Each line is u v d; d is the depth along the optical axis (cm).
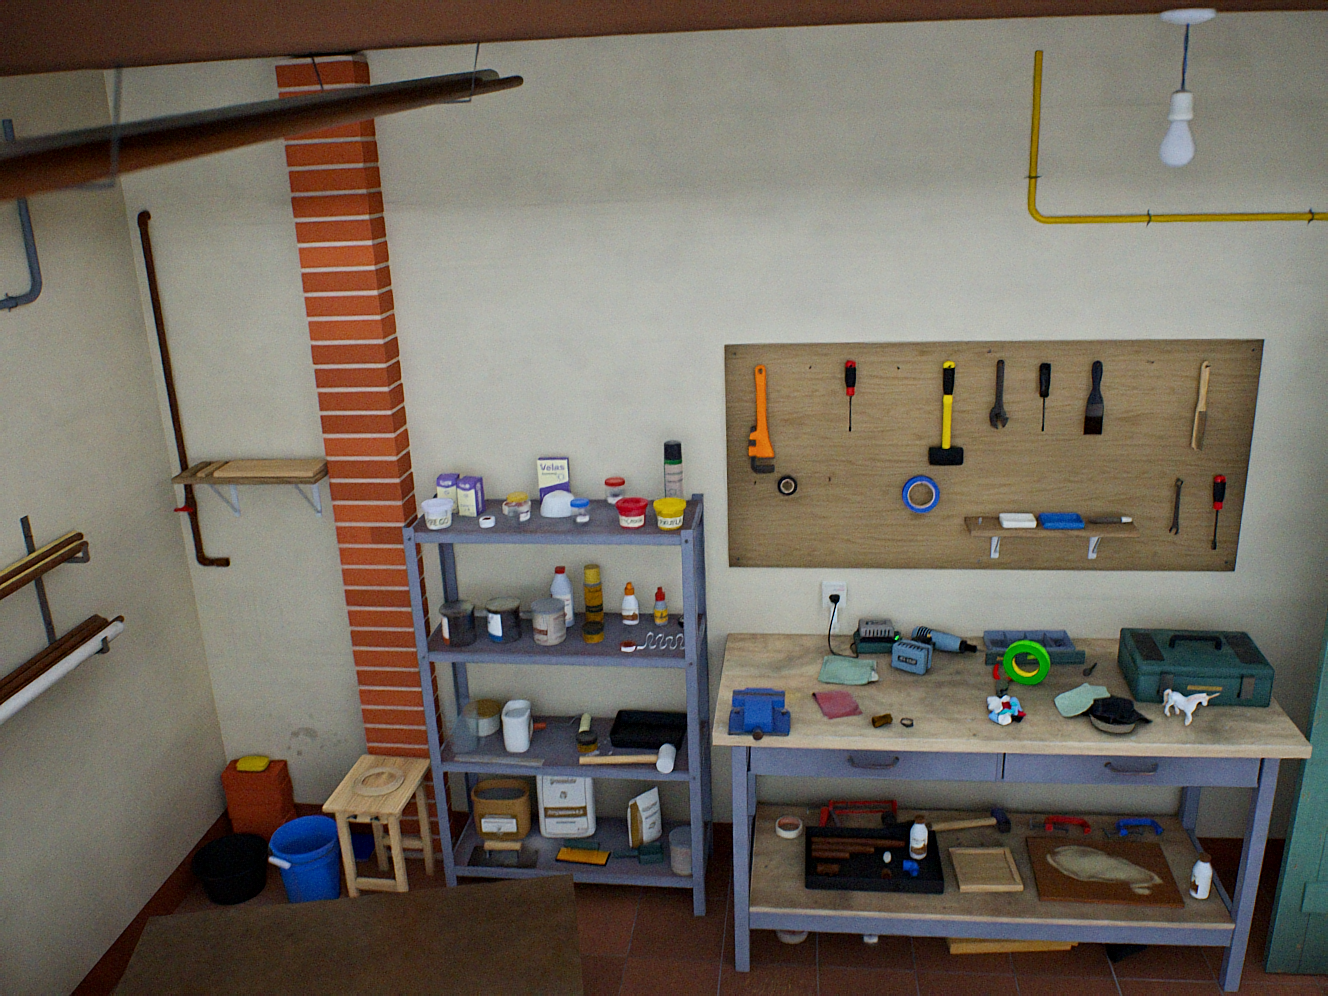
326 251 326.4
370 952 284.5
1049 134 302.5
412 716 374.1
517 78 243.9
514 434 350.1
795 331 328.7
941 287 319.3
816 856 345.2
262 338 350.5
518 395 345.8
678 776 342.9
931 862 341.5
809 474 340.5
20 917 293.6
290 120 135.5
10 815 290.7
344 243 325.5
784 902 327.0
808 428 335.9
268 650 387.3
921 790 372.3
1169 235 306.8
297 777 403.1
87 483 324.9
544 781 373.7
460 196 328.4
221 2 88.0
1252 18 286.6
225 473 347.1
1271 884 358.7
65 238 313.7
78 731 320.0
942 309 321.3
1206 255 307.1
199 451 366.0
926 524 340.8
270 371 353.8
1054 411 324.9
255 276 344.3
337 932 292.3
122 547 342.2
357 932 292.1
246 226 339.5
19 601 295.4
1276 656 341.7
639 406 342.1
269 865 391.5
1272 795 293.1
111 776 335.6
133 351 347.7
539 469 345.4
